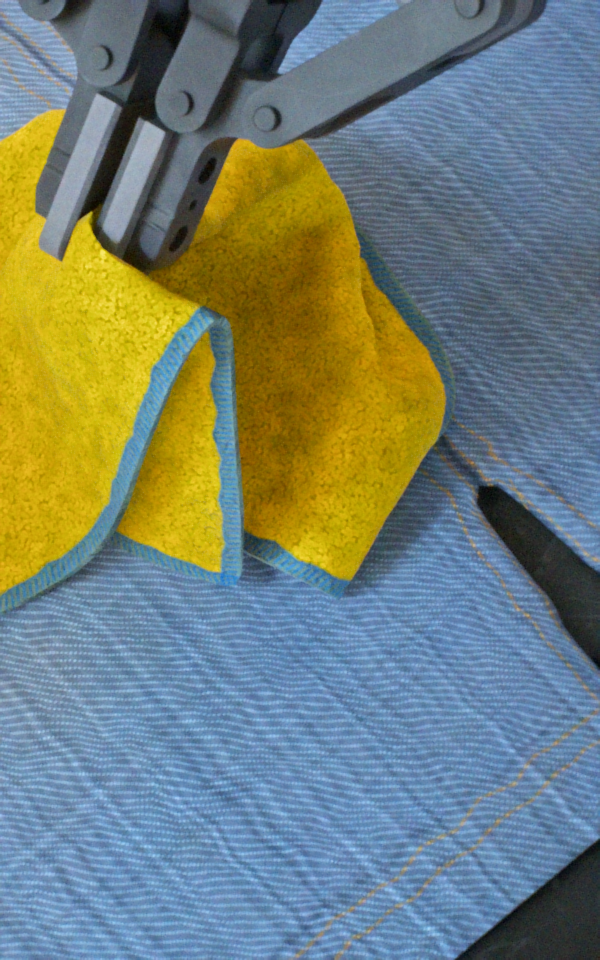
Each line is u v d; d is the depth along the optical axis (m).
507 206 0.622
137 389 0.528
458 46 0.479
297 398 0.586
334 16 0.647
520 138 0.631
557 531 0.587
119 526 0.579
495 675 0.568
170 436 0.547
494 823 0.554
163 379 0.521
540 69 0.640
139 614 0.578
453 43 0.479
